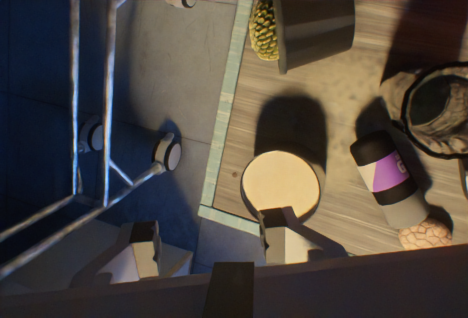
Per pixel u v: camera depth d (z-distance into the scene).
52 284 0.987
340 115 0.474
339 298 0.102
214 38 1.180
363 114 0.465
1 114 1.524
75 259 1.109
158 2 1.214
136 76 1.294
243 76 0.503
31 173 1.537
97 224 1.329
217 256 1.337
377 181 0.432
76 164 1.116
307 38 0.377
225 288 0.104
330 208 0.502
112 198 1.146
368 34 0.445
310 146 0.494
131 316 0.100
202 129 1.256
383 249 0.491
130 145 1.358
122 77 1.312
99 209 1.092
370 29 0.443
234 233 1.297
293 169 0.448
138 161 1.361
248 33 0.489
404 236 0.461
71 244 1.180
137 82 1.297
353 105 0.466
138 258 0.148
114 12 0.940
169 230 1.379
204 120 1.247
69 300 0.107
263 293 0.105
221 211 0.554
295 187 0.452
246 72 0.501
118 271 0.139
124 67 1.302
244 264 0.116
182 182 1.321
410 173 0.437
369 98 0.458
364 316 0.096
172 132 1.294
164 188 1.350
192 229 1.347
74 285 0.123
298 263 0.117
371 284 0.106
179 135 1.288
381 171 0.426
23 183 1.562
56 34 1.363
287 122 0.497
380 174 0.426
